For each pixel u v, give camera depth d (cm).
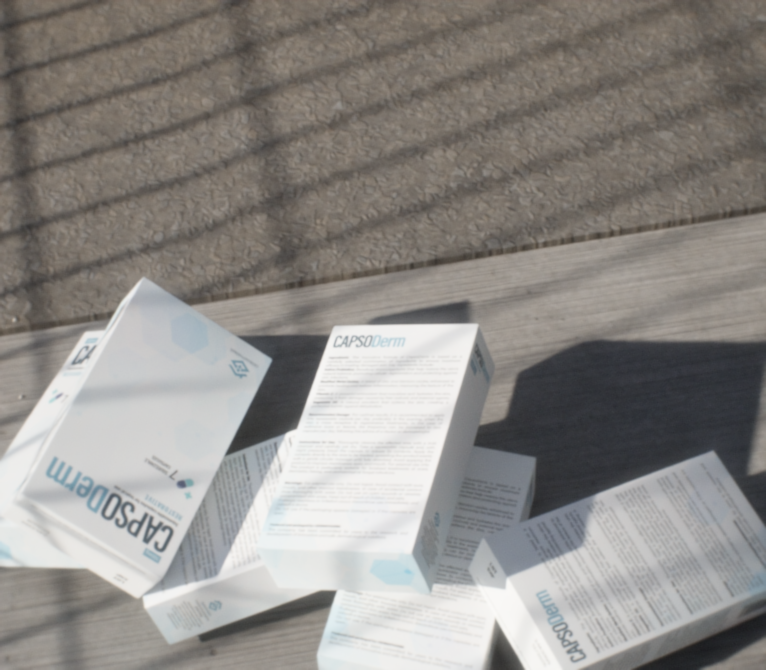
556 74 134.7
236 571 103.0
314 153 130.6
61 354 120.2
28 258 125.4
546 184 128.1
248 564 103.1
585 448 114.3
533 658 100.6
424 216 126.6
